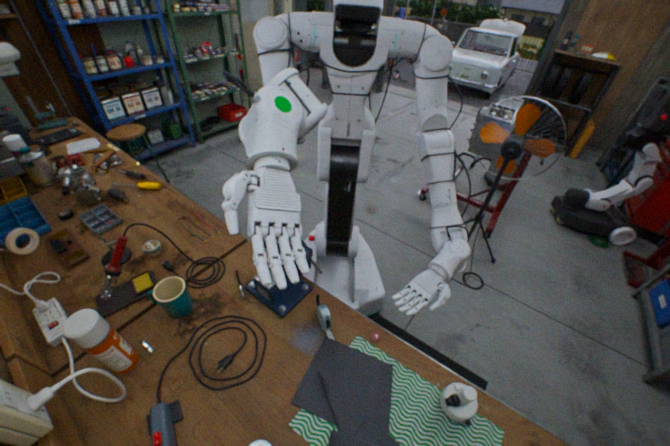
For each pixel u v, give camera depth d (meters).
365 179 1.060
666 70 3.044
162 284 0.710
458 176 3.160
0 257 0.825
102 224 0.975
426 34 0.709
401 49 0.736
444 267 0.762
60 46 2.222
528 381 1.468
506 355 1.583
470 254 2.216
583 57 3.168
